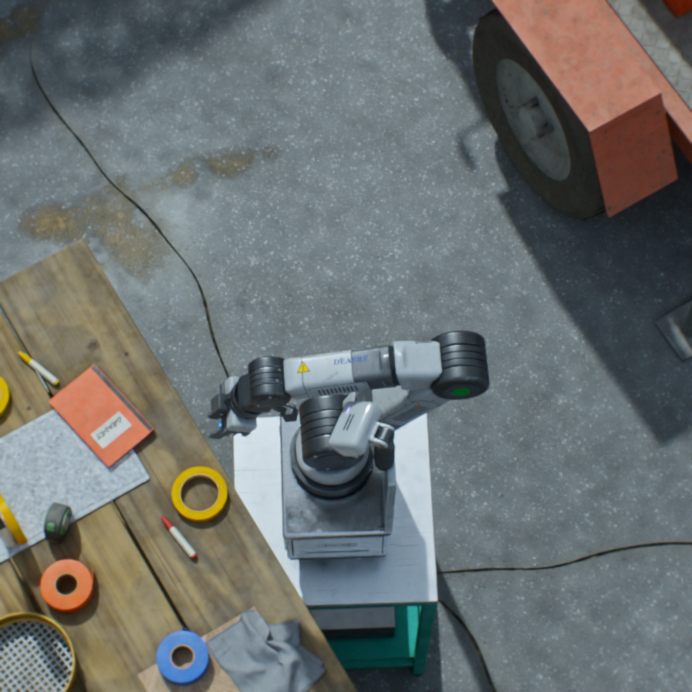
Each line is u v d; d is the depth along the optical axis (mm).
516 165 4736
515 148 4702
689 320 4505
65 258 3780
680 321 4601
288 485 3444
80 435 3614
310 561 3634
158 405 3655
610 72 4161
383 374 3016
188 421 3642
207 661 3425
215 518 3565
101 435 3614
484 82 4655
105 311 3734
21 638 3463
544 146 4629
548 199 4649
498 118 4701
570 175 4456
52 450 3614
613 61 4172
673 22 4413
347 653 4138
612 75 4158
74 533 3553
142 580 3517
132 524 3560
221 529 3556
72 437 3625
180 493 3568
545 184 4635
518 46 4308
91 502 3573
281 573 3522
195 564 3529
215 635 3472
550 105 4429
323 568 3628
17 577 3520
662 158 4243
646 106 4142
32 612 3493
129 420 3626
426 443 3729
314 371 3040
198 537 3550
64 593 3508
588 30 4204
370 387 3054
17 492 3581
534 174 4670
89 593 3477
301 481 3447
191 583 3515
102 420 3626
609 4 4436
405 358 3019
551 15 4219
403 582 3617
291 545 3469
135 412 3632
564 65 4168
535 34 4200
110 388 3652
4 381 3656
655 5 4432
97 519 3564
